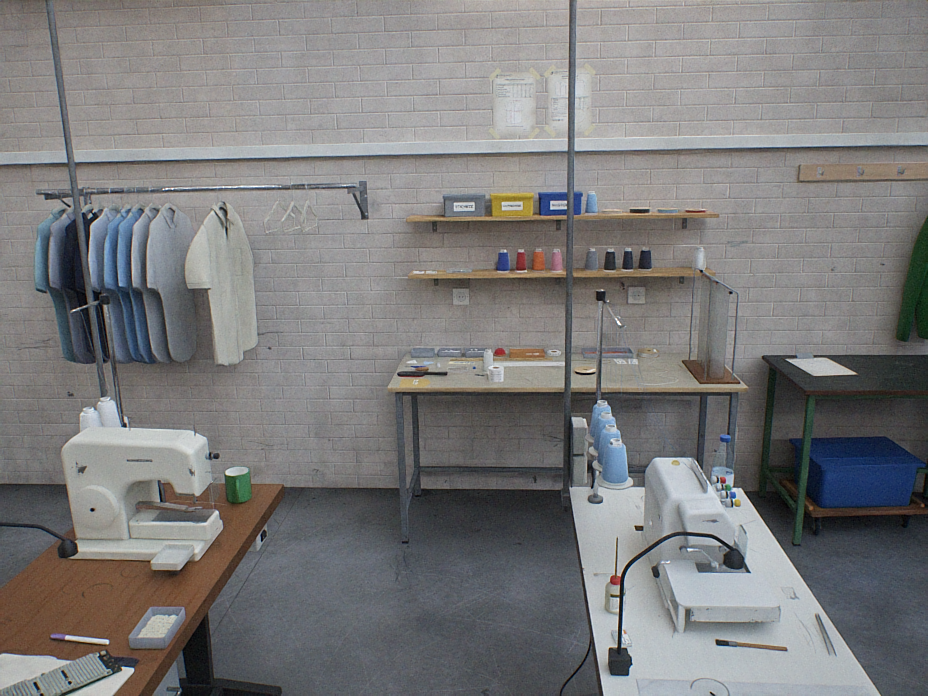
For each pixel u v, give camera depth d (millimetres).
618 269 3787
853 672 1560
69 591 1916
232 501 2388
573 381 3450
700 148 3658
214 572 1994
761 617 1677
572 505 2332
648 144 3668
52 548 2132
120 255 3383
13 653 1676
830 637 1674
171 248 3592
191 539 2096
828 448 3736
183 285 3723
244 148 3799
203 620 2533
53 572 2007
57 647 1695
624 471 1878
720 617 1684
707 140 3646
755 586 1745
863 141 3600
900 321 3787
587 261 3749
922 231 3651
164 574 1989
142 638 1677
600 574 1948
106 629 1758
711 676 1560
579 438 2312
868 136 3593
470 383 3453
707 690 1519
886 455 3635
